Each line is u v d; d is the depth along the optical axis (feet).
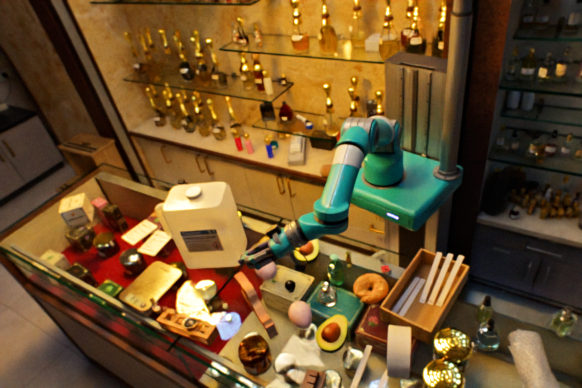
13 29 9.104
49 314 6.076
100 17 8.108
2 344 7.633
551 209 5.661
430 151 4.799
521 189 5.927
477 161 5.463
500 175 5.684
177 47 8.314
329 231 2.901
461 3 3.419
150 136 8.945
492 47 4.530
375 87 6.549
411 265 3.755
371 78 6.490
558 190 5.801
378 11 5.799
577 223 5.614
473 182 5.688
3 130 10.554
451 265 3.753
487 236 6.242
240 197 8.791
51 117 10.827
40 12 8.180
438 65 4.252
